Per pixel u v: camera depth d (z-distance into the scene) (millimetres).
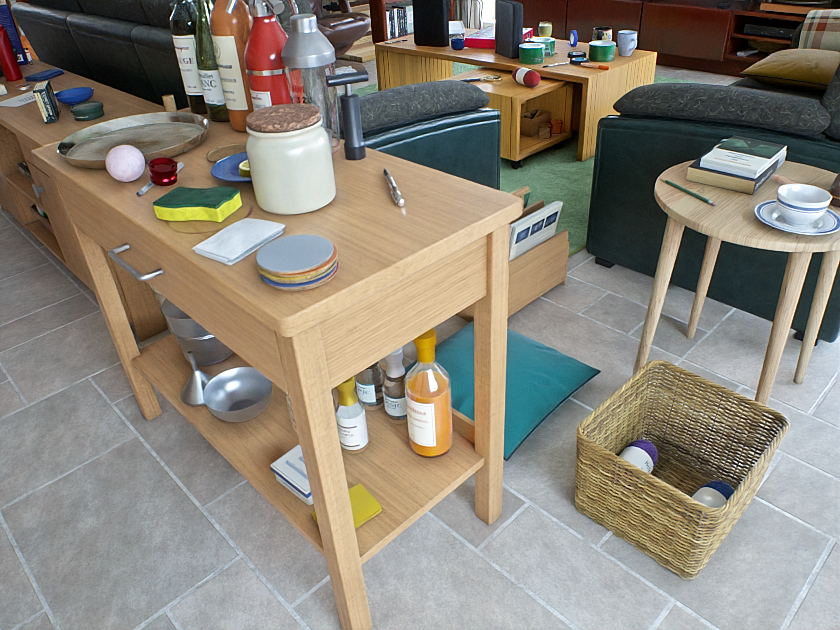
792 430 1475
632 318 1883
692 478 1366
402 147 1787
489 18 5785
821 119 1503
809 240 1158
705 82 3975
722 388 1286
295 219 910
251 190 1009
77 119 1681
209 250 821
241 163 1052
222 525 1332
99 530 1334
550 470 1415
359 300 766
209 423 1315
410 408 1148
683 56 4248
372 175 1035
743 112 1613
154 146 1212
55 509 1385
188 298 950
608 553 1232
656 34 4225
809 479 1352
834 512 1278
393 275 792
